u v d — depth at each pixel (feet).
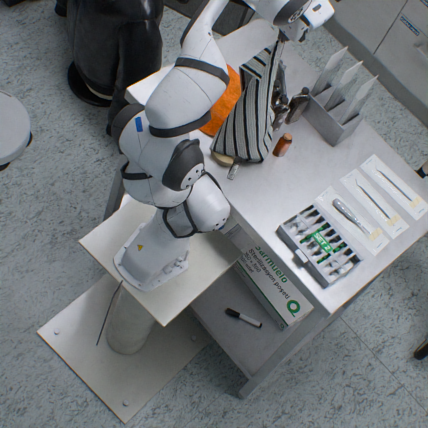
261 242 6.922
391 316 10.272
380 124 11.948
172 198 5.698
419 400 9.757
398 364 9.939
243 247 9.473
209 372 9.261
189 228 6.607
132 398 8.836
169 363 9.152
